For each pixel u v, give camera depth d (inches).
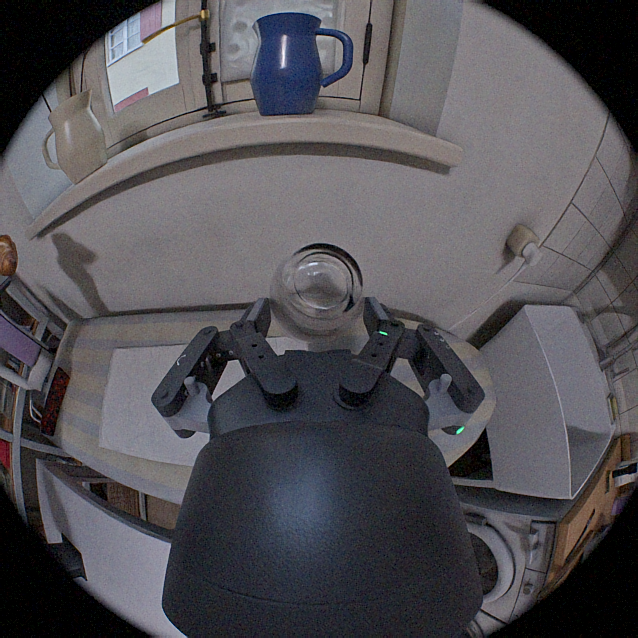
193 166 8.08
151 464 8.40
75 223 7.76
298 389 2.91
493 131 6.02
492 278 17.38
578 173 5.17
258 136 6.66
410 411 2.54
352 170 9.45
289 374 2.77
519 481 12.89
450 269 16.36
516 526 9.83
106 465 7.40
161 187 8.53
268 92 5.86
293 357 3.60
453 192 10.14
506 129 5.57
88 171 6.12
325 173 9.58
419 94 6.91
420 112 7.61
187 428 2.75
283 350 13.11
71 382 9.75
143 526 5.73
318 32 3.40
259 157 8.45
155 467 8.37
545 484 8.97
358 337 14.04
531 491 10.44
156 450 8.89
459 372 3.06
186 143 6.13
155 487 7.69
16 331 5.51
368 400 2.66
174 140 5.83
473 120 5.89
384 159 8.83
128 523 5.14
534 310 17.77
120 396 10.21
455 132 6.82
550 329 22.69
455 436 10.44
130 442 8.68
